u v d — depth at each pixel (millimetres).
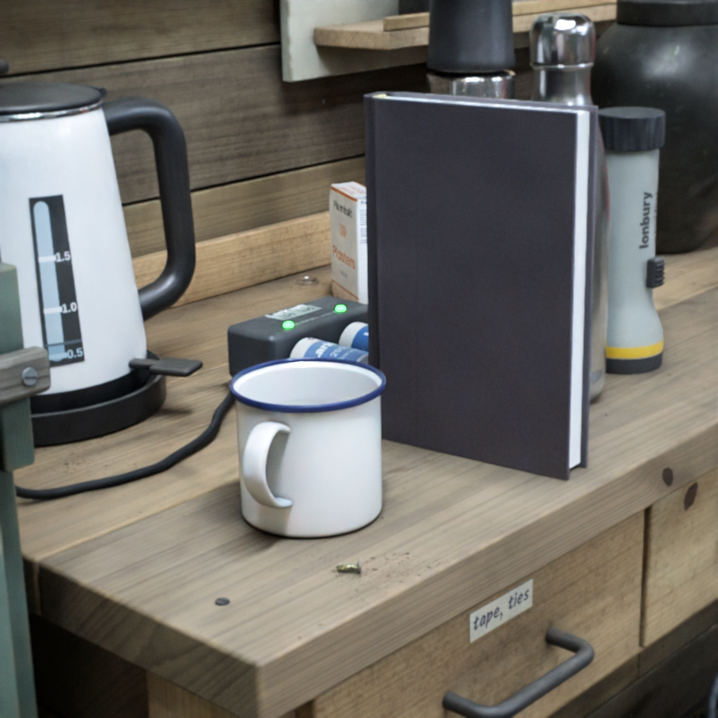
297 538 823
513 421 904
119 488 897
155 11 1229
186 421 1009
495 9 1211
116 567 792
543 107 864
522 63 1617
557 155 839
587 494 881
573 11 1470
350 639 738
